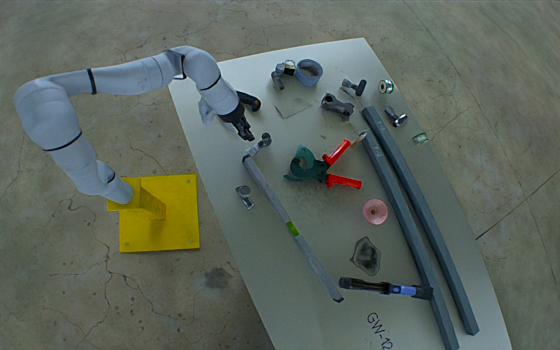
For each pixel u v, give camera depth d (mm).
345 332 845
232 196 905
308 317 840
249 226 888
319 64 1066
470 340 909
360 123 1075
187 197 1645
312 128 1028
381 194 1006
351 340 840
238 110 708
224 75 1025
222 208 888
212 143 942
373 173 1023
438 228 969
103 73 427
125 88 460
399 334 872
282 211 870
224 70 1031
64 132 394
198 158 919
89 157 554
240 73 1040
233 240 867
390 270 931
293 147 992
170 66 499
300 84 1074
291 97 1049
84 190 701
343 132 1048
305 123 1028
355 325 857
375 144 1014
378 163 995
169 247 1546
